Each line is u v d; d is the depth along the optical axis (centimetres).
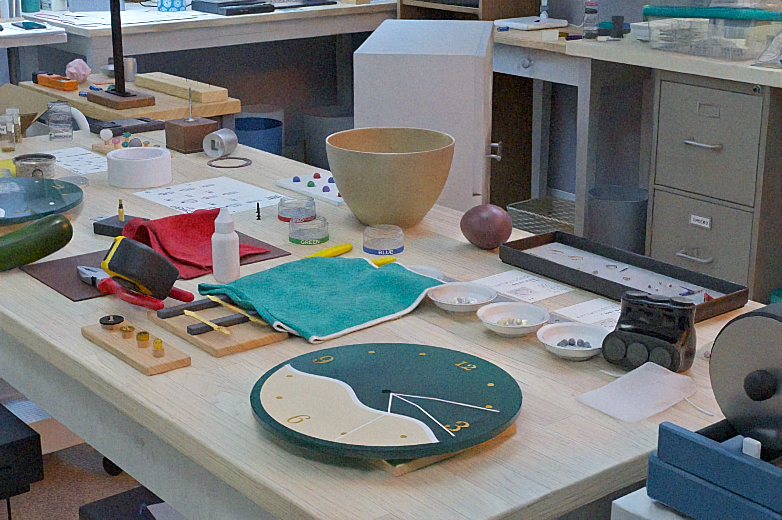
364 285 150.3
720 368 100.0
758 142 335.8
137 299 144.4
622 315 130.2
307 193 196.2
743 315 97.7
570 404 121.1
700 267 358.7
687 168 355.8
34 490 265.7
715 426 99.9
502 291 152.5
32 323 142.2
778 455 100.8
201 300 144.2
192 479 124.3
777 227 346.4
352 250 168.9
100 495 263.6
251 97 528.5
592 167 408.5
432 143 184.9
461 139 343.9
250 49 522.8
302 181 202.3
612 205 385.9
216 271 155.3
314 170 212.5
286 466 108.7
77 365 132.1
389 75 340.9
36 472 206.2
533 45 411.6
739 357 98.3
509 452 111.3
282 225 180.4
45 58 468.2
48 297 150.7
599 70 399.4
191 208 189.0
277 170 212.5
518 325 140.5
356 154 171.2
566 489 105.3
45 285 155.0
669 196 362.7
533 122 465.4
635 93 436.6
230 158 220.4
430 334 138.9
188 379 126.9
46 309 146.7
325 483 105.7
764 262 346.4
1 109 257.3
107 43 415.8
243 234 175.2
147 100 267.1
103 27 410.3
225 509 120.0
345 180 174.5
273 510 105.5
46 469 274.9
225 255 154.4
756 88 331.8
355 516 100.4
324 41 545.2
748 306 147.7
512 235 175.6
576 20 451.5
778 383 95.9
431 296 144.9
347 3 477.5
